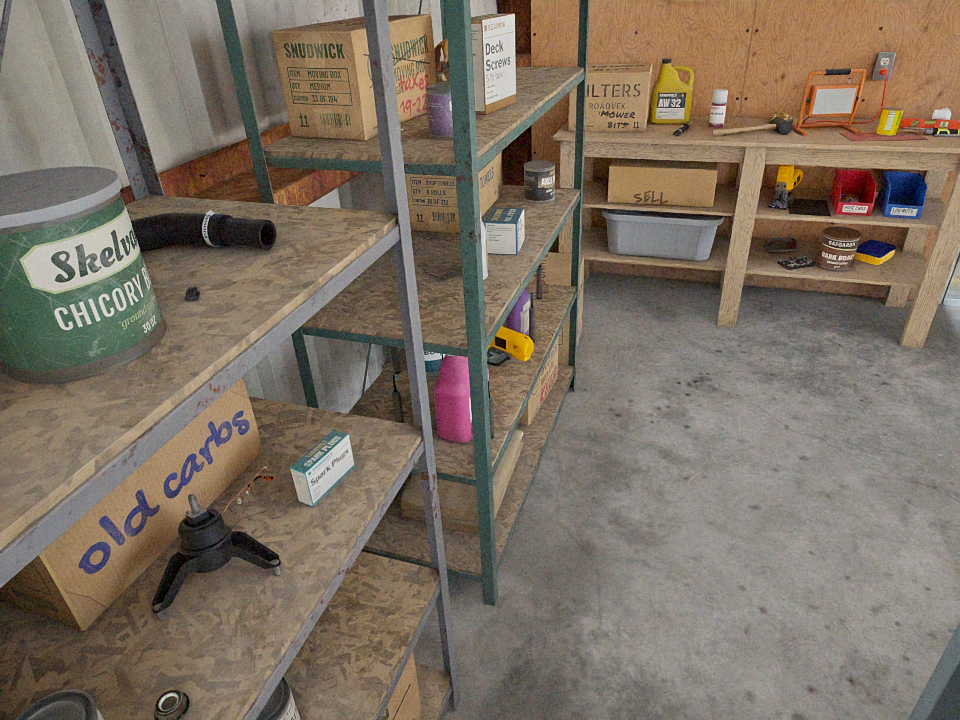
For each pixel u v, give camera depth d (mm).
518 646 1838
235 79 1336
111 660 847
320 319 1636
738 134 2940
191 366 651
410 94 1577
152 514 963
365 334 1584
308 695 1216
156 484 961
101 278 618
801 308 3443
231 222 893
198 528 900
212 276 840
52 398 613
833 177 3264
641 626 1874
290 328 766
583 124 2288
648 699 1691
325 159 1369
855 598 1920
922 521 2159
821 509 2225
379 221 989
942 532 2116
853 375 2895
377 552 2014
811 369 2951
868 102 3056
